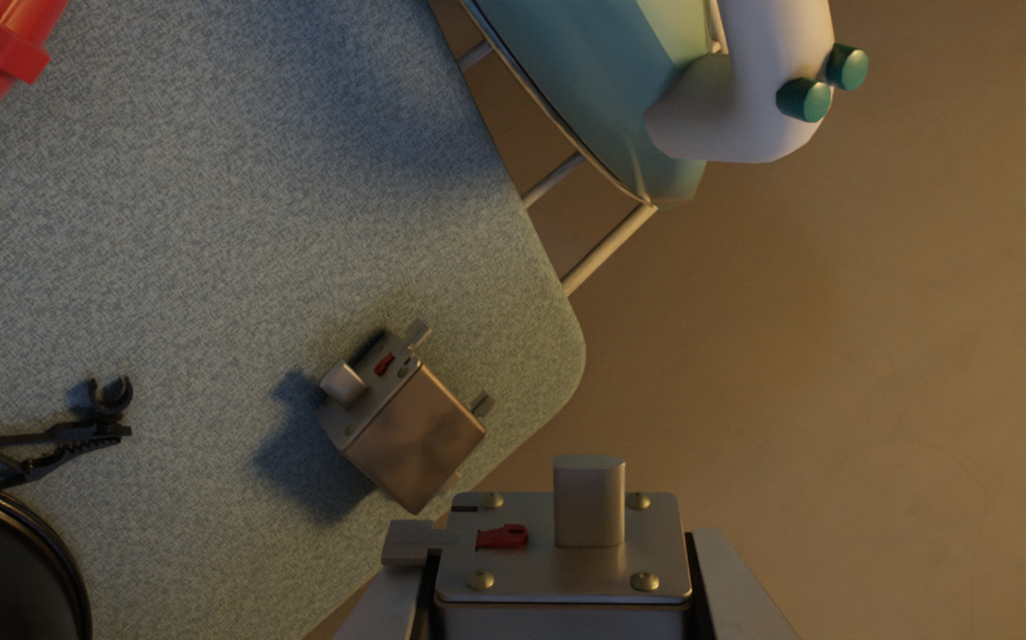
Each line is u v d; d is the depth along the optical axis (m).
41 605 0.318
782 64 0.287
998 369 0.447
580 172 0.700
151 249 0.331
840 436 0.458
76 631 0.344
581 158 0.434
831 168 0.590
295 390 0.380
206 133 0.326
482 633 0.167
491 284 0.410
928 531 0.408
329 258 0.367
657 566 0.169
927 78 0.611
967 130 0.564
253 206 0.344
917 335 0.479
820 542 0.425
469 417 0.390
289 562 0.408
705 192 0.625
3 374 0.321
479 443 0.399
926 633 0.380
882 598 0.397
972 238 0.507
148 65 0.309
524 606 0.164
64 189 0.310
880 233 0.536
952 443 0.431
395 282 0.385
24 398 0.327
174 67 0.313
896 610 0.391
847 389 0.474
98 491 0.353
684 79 0.344
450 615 0.166
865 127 0.603
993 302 0.474
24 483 0.330
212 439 0.369
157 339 0.343
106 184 0.316
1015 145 0.540
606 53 0.345
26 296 0.316
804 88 0.285
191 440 0.364
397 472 0.381
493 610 0.165
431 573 0.175
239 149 0.334
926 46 0.633
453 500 0.188
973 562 0.391
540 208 0.690
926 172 0.554
